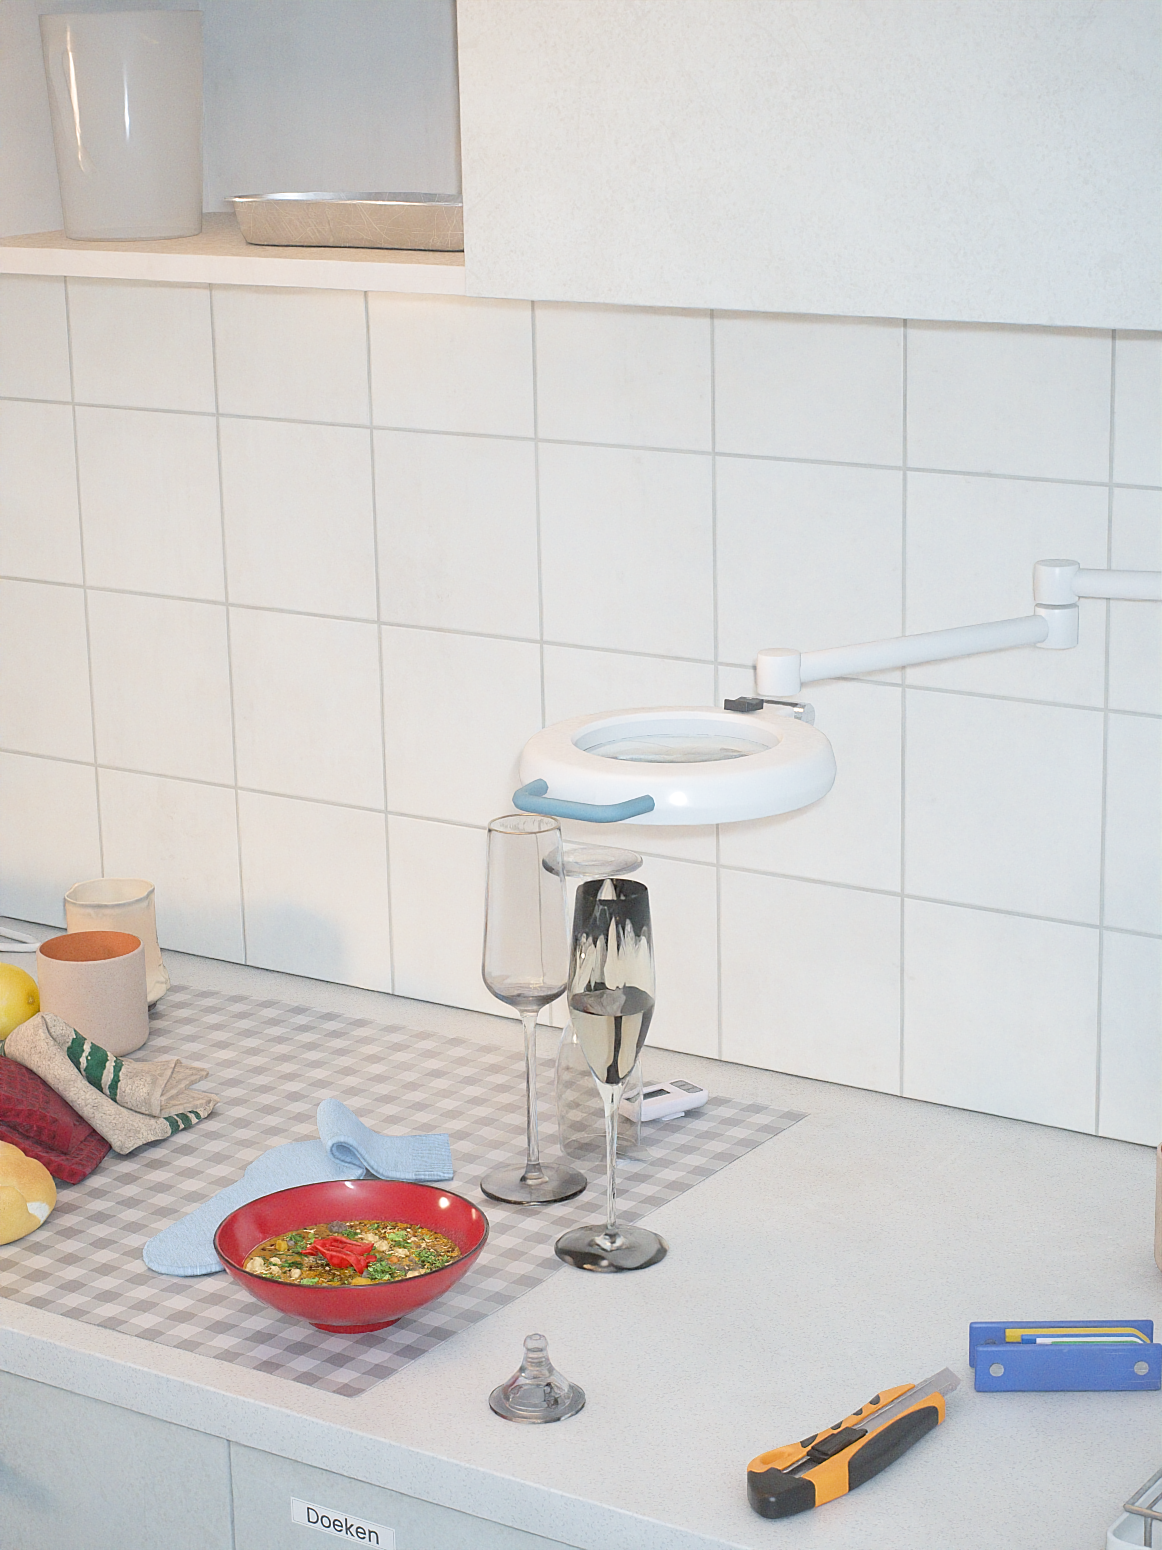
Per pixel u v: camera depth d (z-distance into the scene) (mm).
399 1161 2099
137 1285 1930
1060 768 2089
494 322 2264
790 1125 2170
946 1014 2182
